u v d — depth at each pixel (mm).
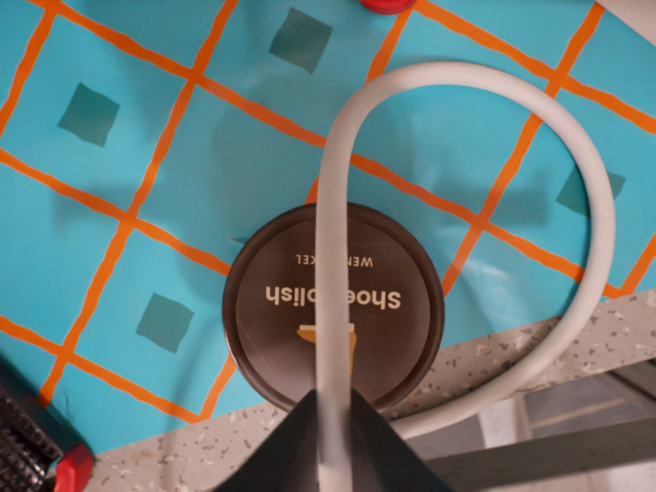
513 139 184
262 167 191
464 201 187
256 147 190
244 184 191
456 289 190
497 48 183
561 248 187
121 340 199
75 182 194
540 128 185
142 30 189
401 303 163
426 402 196
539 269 187
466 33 183
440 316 163
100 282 197
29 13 191
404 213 189
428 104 186
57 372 201
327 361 107
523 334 192
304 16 186
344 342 108
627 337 191
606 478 313
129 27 189
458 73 171
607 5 178
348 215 162
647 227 185
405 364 165
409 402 196
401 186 189
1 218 197
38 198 196
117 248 196
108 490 205
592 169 178
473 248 188
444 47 184
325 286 110
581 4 180
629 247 186
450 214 188
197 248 194
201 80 188
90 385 201
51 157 193
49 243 197
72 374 201
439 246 189
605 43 181
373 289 164
